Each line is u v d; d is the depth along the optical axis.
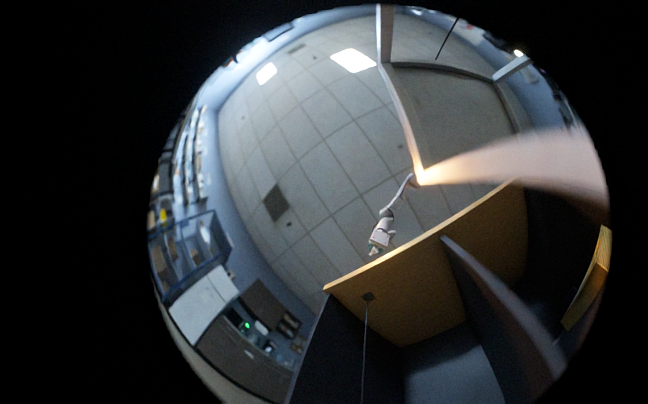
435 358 0.395
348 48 0.834
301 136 1.731
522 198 0.297
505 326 0.107
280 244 2.393
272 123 1.545
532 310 0.251
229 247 1.351
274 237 2.344
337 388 0.162
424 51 0.843
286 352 1.570
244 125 1.393
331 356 0.236
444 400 0.174
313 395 0.106
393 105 1.578
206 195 1.070
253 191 2.010
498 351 0.137
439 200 2.114
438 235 0.344
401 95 0.174
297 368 0.146
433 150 0.235
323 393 0.126
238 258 1.795
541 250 0.271
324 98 1.477
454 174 0.127
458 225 0.334
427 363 0.390
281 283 2.654
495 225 0.332
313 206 2.154
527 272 0.390
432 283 0.395
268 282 2.308
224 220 1.668
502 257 0.371
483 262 0.375
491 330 0.172
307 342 0.221
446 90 0.173
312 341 0.228
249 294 1.504
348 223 2.251
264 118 1.456
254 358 0.712
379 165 1.950
